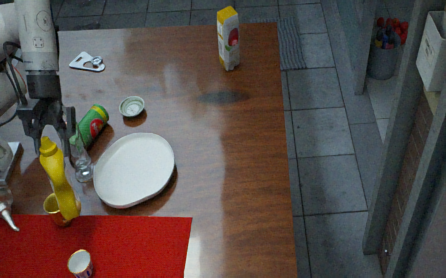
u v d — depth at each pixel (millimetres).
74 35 1836
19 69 1707
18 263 1207
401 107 1620
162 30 1850
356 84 2935
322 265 2240
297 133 2790
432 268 1769
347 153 2687
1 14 996
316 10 3604
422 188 1506
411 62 1489
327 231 2359
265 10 3612
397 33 3255
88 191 1355
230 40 1581
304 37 3387
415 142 1669
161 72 1688
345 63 3195
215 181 1373
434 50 1319
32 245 1240
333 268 2229
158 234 1257
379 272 2213
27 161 1429
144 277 1178
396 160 1809
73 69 1704
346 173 2592
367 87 3038
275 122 1522
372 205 2045
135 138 1452
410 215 1536
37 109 968
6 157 1383
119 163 1410
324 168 2616
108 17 3578
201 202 1326
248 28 1852
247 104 1578
